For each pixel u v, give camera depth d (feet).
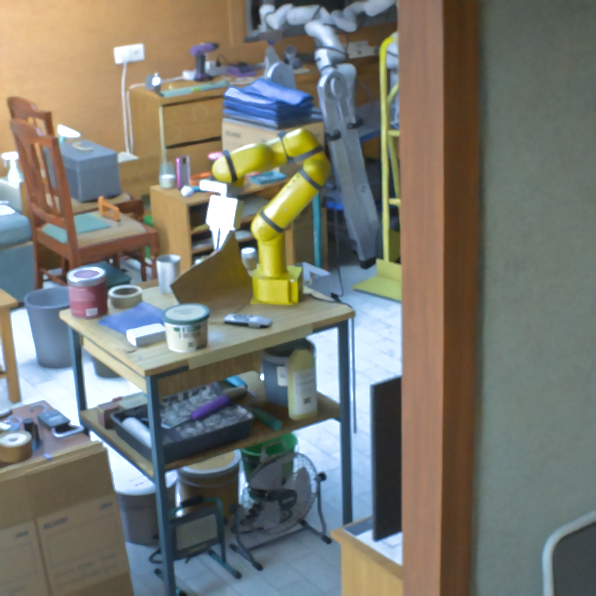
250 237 18.413
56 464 11.203
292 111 18.895
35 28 21.402
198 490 13.147
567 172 7.949
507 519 8.567
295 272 12.393
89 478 11.365
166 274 12.617
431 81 7.223
